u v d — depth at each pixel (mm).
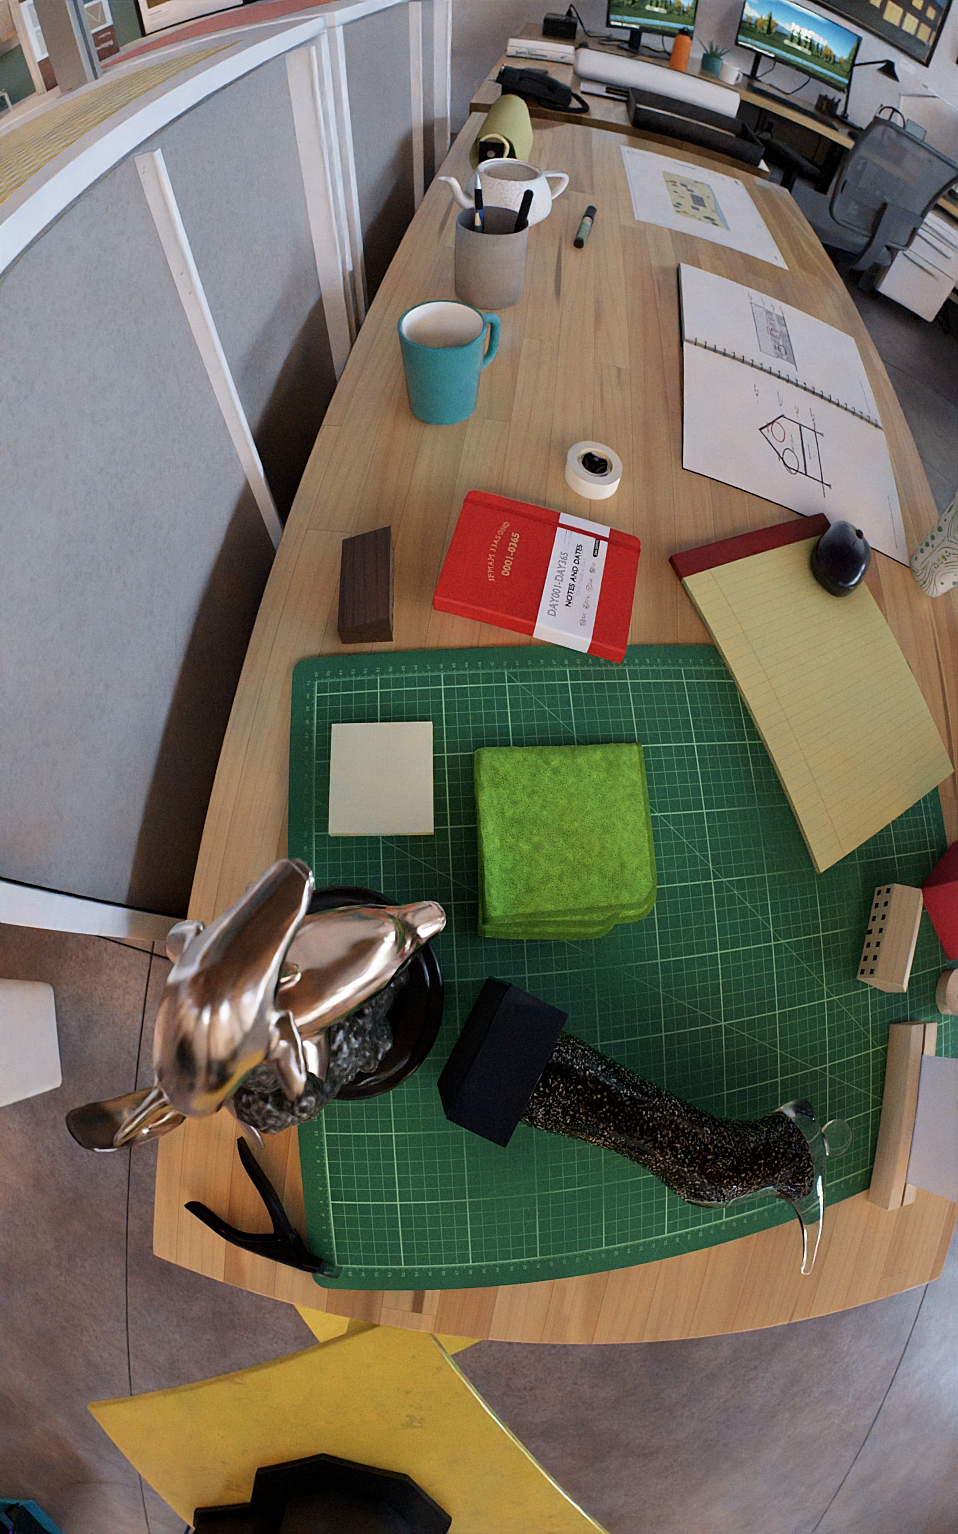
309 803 425
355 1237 352
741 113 1562
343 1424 350
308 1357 369
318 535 482
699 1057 385
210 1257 345
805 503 505
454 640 459
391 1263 348
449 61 683
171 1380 870
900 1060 362
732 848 421
